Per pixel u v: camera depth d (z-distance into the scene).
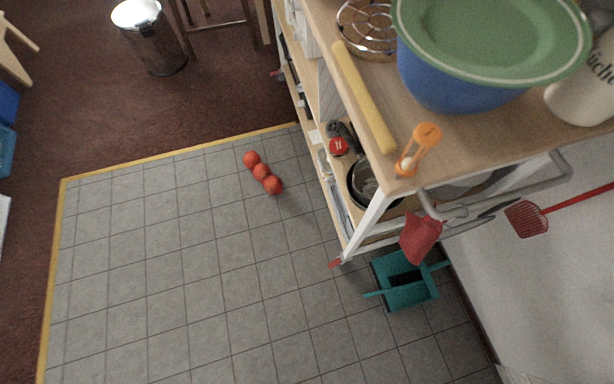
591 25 0.407
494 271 0.865
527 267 0.730
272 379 0.997
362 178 0.773
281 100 1.564
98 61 1.716
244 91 1.597
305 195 1.309
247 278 1.148
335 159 0.819
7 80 1.654
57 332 1.069
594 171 0.511
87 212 1.283
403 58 0.373
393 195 0.399
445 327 1.063
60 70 1.686
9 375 1.010
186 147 1.433
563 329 0.671
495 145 0.413
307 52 0.953
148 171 1.374
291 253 1.191
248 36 1.803
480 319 1.016
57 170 1.382
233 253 1.194
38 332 1.070
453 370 1.003
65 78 1.656
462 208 0.435
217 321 1.080
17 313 1.100
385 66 0.486
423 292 1.115
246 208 1.283
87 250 1.206
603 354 0.589
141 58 1.557
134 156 1.413
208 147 1.432
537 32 0.352
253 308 1.099
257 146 1.432
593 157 0.506
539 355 0.773
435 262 1.169
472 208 0.436
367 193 0.748
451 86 0.333
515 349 0.867
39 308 1.107
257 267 1.167
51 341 1.056
